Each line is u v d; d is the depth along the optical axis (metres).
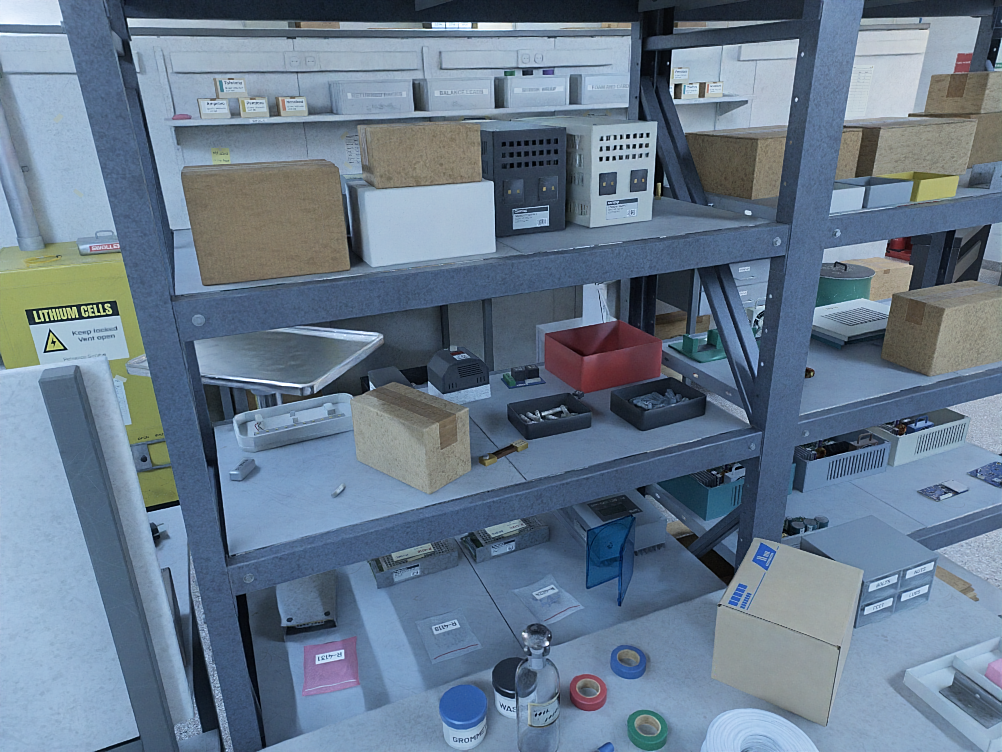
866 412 1.681
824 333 2.045
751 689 1.242
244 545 1.228
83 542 1.008
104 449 0.976
